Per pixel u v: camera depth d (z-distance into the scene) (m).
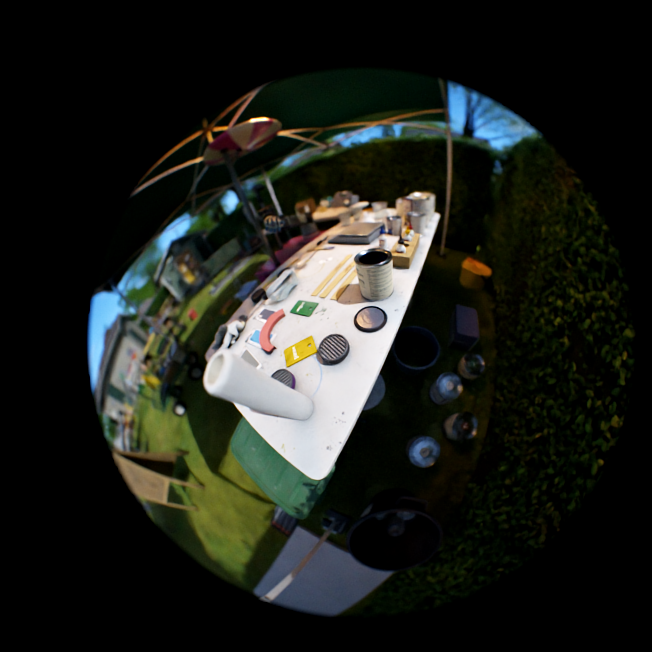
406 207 0.688
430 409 0.912
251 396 0.155
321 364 0.371
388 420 0.916
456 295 1.352
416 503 0.472
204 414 1.050
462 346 1.047
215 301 2.461
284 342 0.429
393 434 0.838
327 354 0.358
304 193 1.936
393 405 0.955
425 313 1.280
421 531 0.387
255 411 0.324
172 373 0.941
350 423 0.288
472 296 1.315
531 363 0.508
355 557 0.238
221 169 0.622
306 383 0.349
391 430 0.863
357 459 0.786
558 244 0.216
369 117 0.482
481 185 0.889
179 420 1.022
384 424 0.865
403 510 0.372
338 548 0.405
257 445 0.565
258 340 0.454
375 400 0.989
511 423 0.491
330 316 0.452
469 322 0.980
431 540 0.279
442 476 0.660
